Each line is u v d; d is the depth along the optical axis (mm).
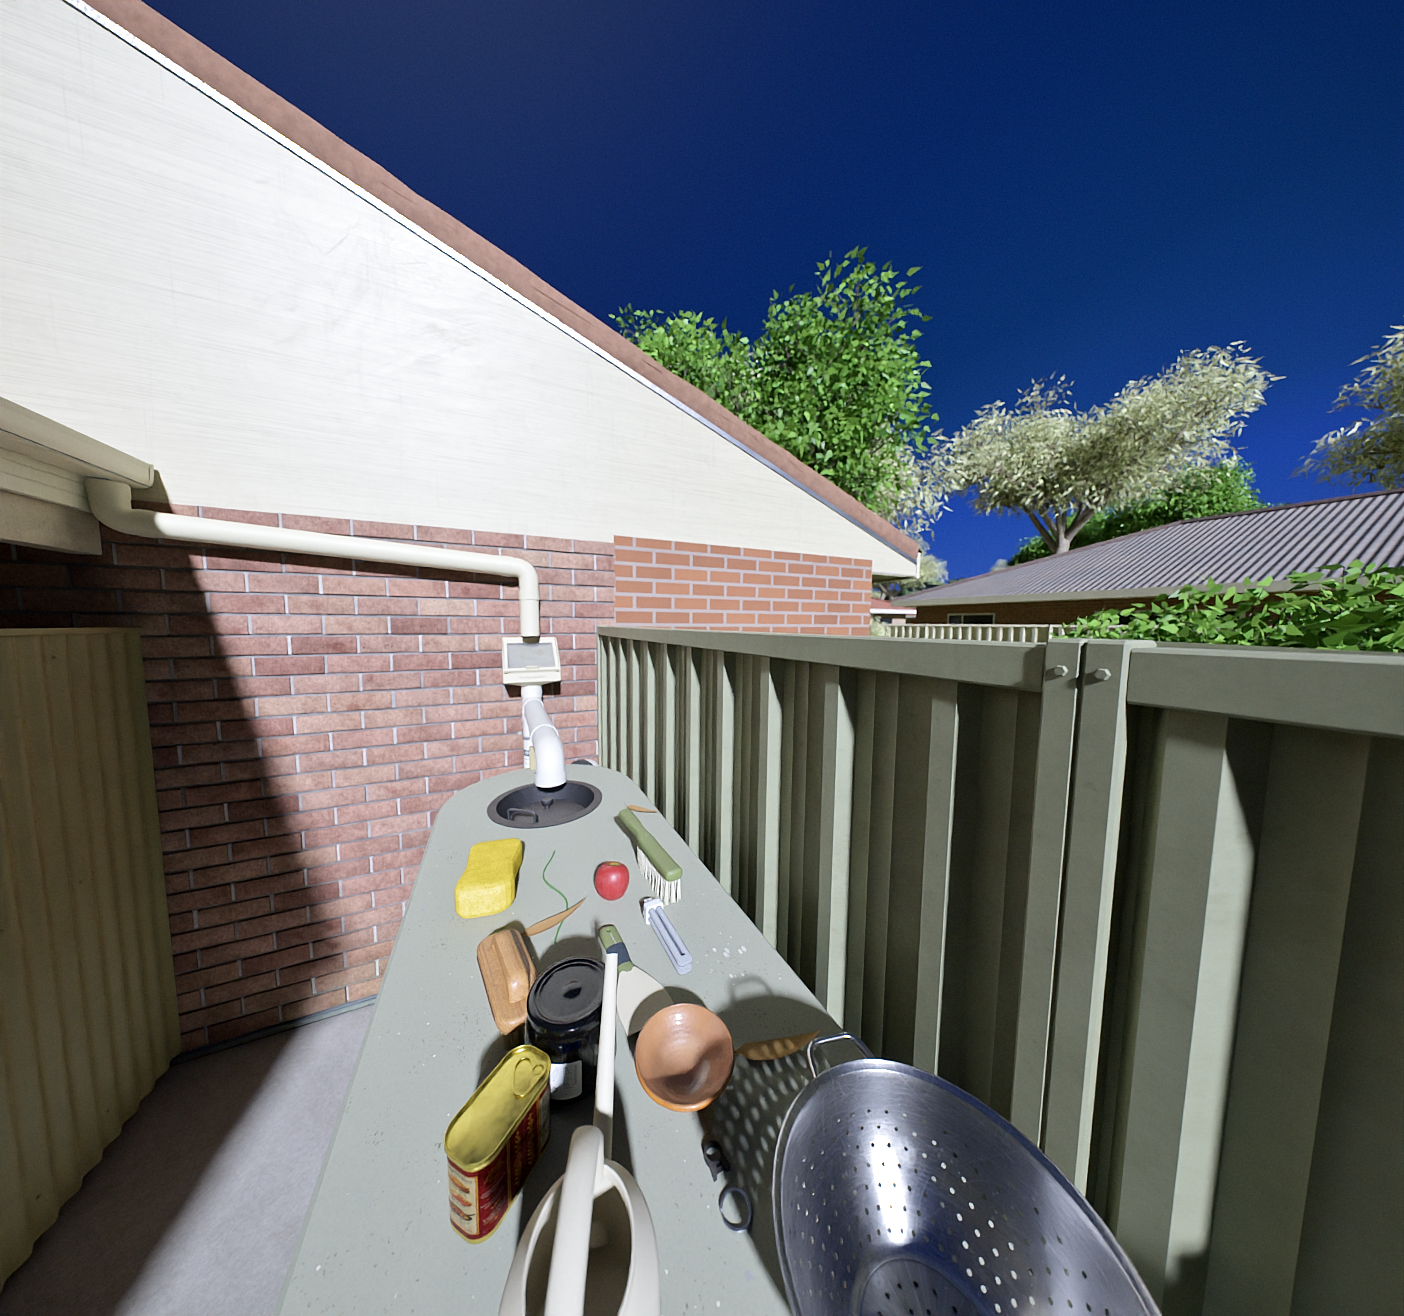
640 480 2336
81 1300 1108
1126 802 372
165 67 1492
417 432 1887
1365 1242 279
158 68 1487
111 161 1458
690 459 2452
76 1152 1283
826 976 714
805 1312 294
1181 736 331
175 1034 1679
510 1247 366
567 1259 240
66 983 1279
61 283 1432
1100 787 370
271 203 1633
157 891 1620
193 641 1627
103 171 1452
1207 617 2827
